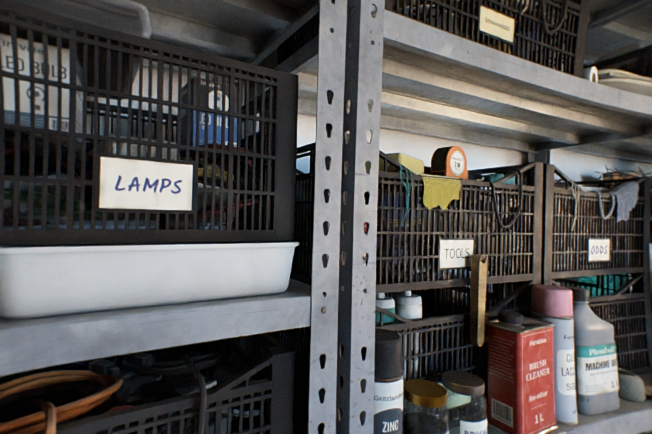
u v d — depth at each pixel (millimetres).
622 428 773
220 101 473
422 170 712
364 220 473
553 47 703
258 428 433
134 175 378
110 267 350
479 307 670
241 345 783
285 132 457
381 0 482
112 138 367
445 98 834
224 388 413
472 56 571
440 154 721
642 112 820
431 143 1091
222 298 408
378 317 622
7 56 377
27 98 381
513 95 800
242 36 639
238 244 404
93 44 359
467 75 701
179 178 398
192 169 405
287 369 450
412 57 627
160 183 389
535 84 649
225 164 538
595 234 905
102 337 336
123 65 465
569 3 720
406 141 1044
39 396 462
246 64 432
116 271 353
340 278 486
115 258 352
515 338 651
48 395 469
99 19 376
